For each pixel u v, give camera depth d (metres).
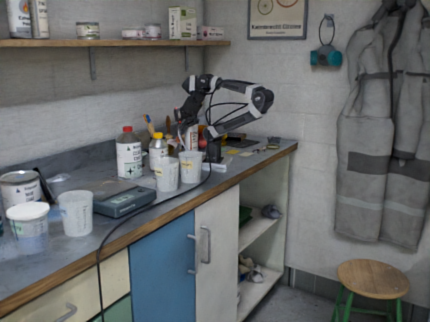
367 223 2.020
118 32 1.822
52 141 1.616
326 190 2.199
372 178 1.940
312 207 2.266
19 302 0.887
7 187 1.175
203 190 1.476
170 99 2.203
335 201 2.186
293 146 2.150
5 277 0.930
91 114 1.761
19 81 1.463
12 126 1.466
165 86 2.151
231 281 1.789
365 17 1.899
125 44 1.596
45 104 1.565
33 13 1.356
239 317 2.004
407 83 1.797
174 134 2.246
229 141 2.191
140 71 1.976
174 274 1.403
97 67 1.751
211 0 2.302
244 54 2.271
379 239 2.061
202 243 1.530
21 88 1.473
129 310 1.227
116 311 1.178
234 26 2.264
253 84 1.638
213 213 1.567
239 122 1.648
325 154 2.155
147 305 1.299
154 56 2.045
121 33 1.837
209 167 1.738
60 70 1.599
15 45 1.223
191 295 1.519
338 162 2.073
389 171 1.958
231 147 2.080
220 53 2.350
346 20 1.946
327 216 2.230
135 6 1.885
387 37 1.851
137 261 1.224
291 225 2.363
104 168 1.733
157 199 1.392
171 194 1.437
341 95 2.040
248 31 2.212
